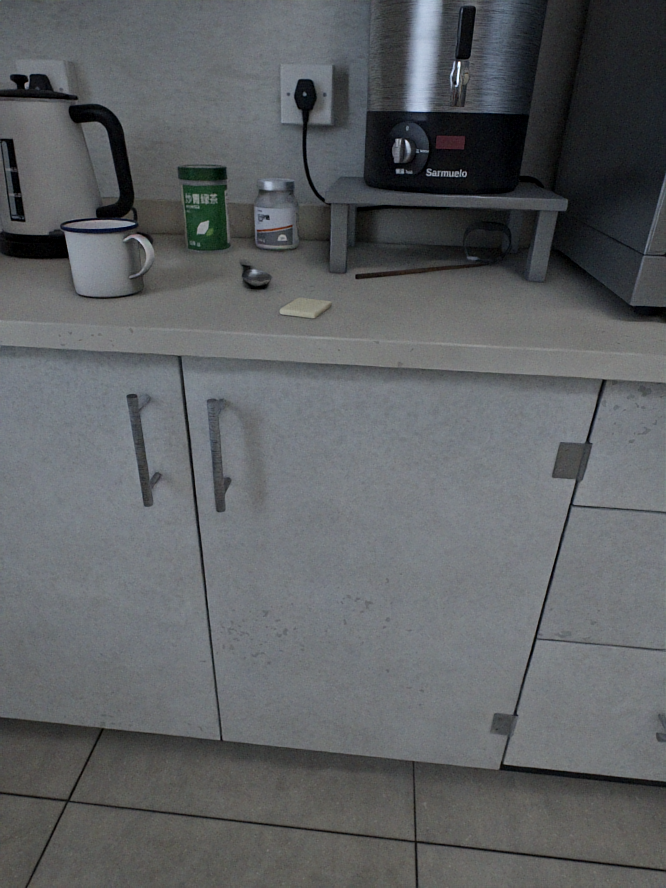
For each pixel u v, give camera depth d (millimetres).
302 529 774
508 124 754
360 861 935
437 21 690
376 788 1037
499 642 837
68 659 948
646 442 666
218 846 949
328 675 905
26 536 828
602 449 676
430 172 766
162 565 829
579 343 591
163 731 1015
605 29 777
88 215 903
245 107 1006
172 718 995
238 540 794
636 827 989
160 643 908
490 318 660
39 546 835
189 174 889
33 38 987
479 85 716
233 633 881
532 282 816
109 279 686
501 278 833
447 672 876
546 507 721
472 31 650
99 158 1068
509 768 1065
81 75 1007
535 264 807
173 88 1003
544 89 951
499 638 833
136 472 756
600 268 739
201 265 865
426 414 676
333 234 814
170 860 930
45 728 1125
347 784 1042
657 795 1037
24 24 979
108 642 918
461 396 661
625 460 680
